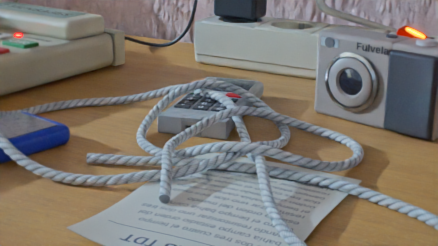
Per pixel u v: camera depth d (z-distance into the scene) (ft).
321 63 1.844
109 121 1.799
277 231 1.229
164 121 1.713
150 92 1.906
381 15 2.386
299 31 2.184
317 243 1.228
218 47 2.292
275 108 1.924
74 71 2.120
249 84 1.960
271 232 1.237
